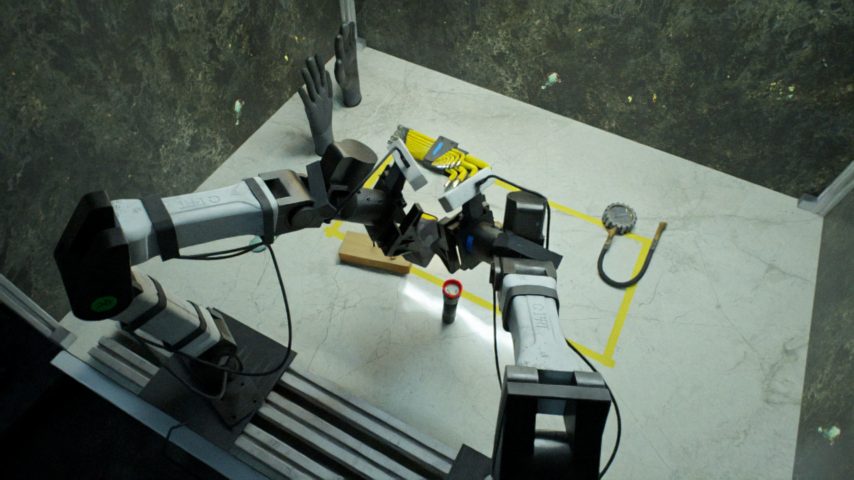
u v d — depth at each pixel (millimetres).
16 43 785
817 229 1229
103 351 988
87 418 1842
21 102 825
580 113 1399
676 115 1273
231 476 903
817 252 1192
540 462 491
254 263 1144
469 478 863
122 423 1835
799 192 1266
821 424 901
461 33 1395
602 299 1111
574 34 1248
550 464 490
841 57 1023
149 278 712
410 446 895
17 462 1756
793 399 997
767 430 963
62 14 827
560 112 1427
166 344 793
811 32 1017
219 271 1131
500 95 1476
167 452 1784
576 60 1294
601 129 1404
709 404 988
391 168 816
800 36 1030
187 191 1235
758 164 1264
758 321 1090
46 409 1857
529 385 483
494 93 1480
